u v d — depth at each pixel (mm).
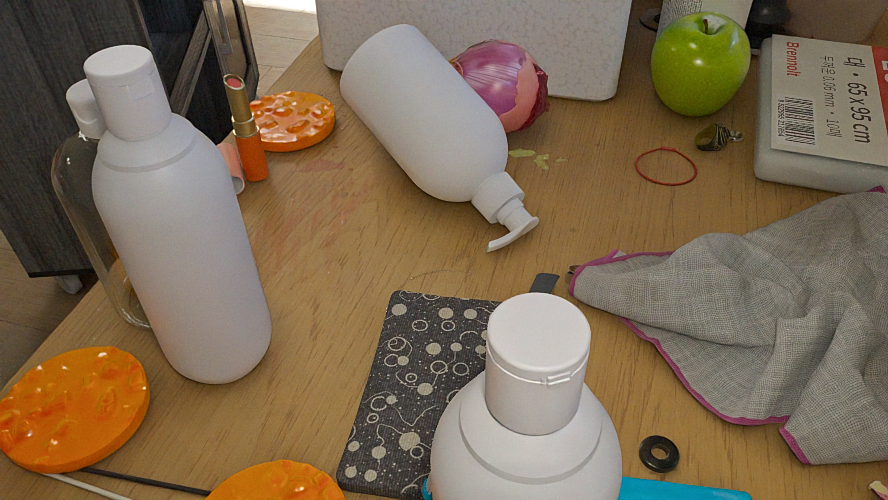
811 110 576
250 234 523
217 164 343
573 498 210
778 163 541
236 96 517
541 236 517
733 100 644
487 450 209
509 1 597
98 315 468
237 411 412
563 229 522
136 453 394
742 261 465
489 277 487
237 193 554
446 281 485
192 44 1391
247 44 1887
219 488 367
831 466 382
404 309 453
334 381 427
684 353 433
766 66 635
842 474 378
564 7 589
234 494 364
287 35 2338
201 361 395
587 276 465
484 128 499
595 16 587
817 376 390
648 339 439
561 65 624
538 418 198
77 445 384
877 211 500
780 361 393
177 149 324
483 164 500
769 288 448
